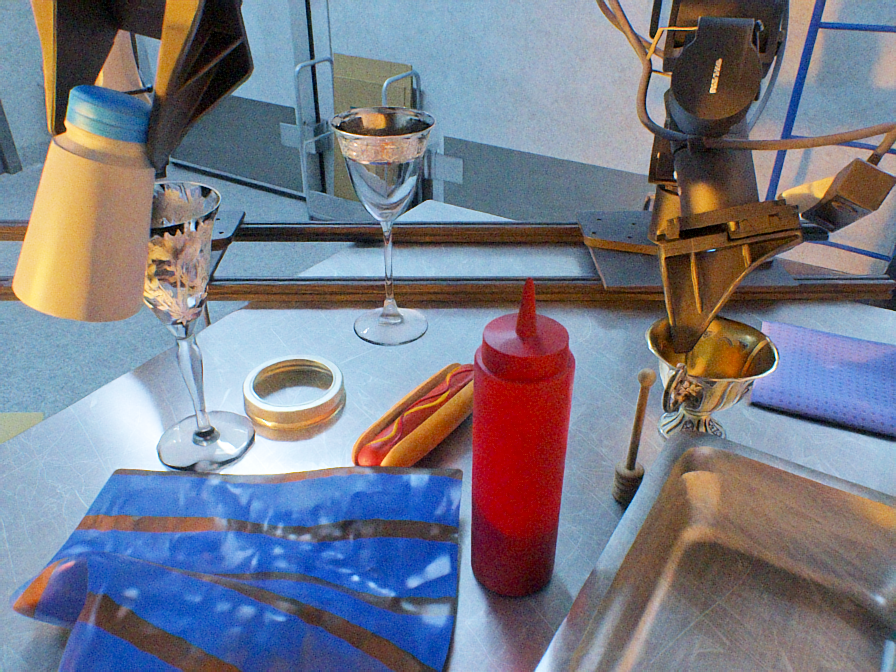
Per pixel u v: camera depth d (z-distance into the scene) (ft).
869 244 7.472
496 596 1.536
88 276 1.225
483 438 1.361
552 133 8.388
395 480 1.702
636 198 8.200
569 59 7.912
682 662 1.409
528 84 8.281
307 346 2.330
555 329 1.316
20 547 1.643
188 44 1.160
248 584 1.377
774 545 1.613
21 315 8.124
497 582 1.520
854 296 2.598
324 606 1.376
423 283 2.547
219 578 1.368
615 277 2.552
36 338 7.735
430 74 9.239
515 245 2.968
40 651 1.429
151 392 2.122
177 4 1.134
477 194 9.281
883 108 6.904
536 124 8.443
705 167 1.855
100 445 1.928
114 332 7.845
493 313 2.512
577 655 1.201
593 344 2.352
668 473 1.541
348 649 1.317
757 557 1.622
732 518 1.644
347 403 2.084
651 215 3.011
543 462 1.353
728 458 1.608
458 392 1.983
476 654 1.424
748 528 1.631
